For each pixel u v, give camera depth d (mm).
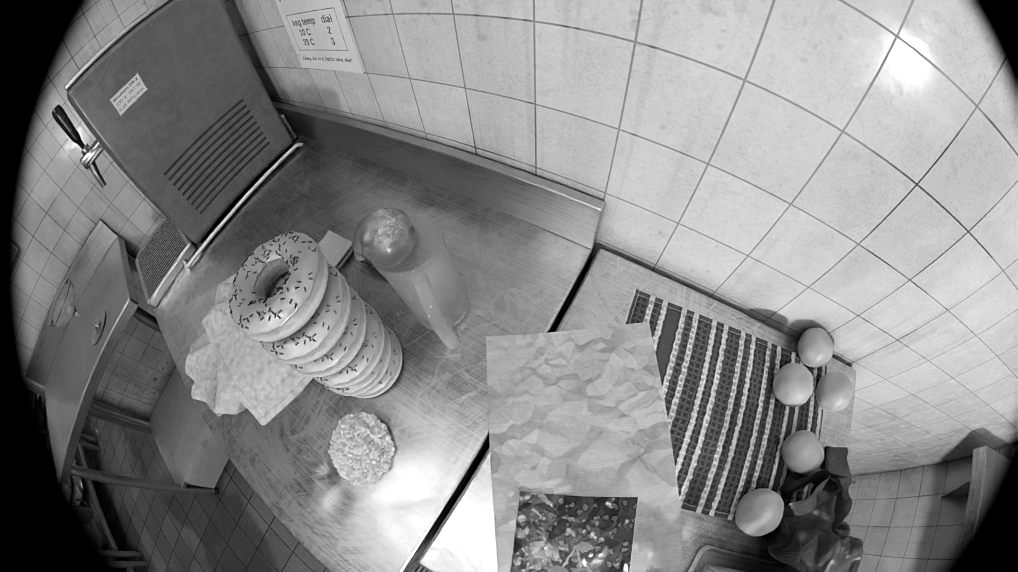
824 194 240
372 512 301
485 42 309
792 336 416
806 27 149
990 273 126
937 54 83
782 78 192
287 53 467
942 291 191
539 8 251
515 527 299
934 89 102
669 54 233
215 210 520
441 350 412
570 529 295
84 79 140
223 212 544
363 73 433
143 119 290
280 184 596
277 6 361
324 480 316
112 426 834
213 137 452
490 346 412
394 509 306
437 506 311
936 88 100
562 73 302
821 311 345
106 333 392
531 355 406
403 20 321
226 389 323
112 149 249
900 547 320
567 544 285
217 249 511
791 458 277
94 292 456
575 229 467
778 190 272
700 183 323
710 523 284
